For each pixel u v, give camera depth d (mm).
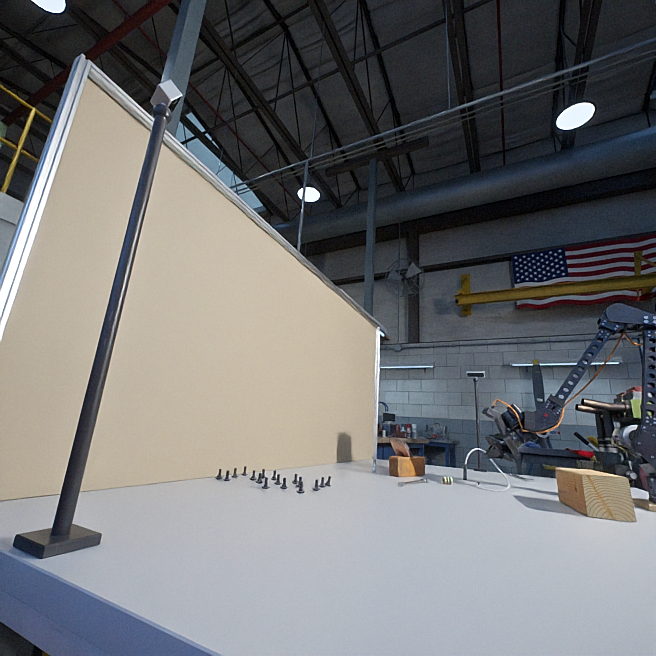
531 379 4989
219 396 977
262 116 6418
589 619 306
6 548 364
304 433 1374
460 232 6237
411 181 7013
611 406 1821
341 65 3955
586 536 598
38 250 609
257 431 1116
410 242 6487
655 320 1040
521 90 5320
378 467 1550
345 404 1745
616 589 377
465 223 6179
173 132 1889
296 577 345
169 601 282
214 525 498
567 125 3932
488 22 4688
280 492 786
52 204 633
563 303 4977
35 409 591
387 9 4741
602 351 4690
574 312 5089
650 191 5048
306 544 446
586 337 4816
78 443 400
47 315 616
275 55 5447
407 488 990
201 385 921
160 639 244
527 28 4673
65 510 383
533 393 4595
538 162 4594
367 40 5109
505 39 4810
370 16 4871
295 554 408
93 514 508
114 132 747
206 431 926
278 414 1225
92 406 414
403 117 6014
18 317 578
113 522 477
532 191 4784
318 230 6187
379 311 6573
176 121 1912
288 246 1316
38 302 605
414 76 5403
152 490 705
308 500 721
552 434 4705
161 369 816
